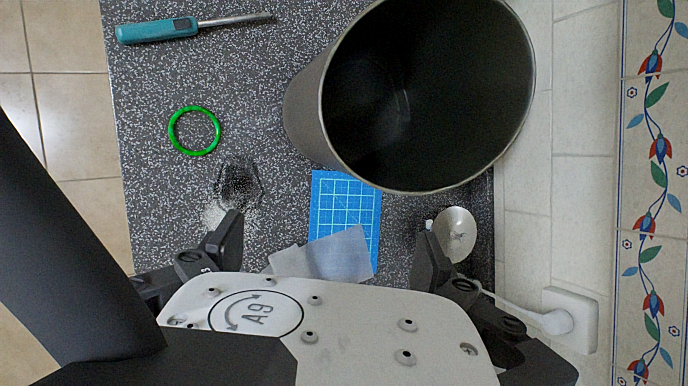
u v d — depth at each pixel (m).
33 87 1.253
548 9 0.634
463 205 0.820
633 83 0.533
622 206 0.564
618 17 0.542
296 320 0.118
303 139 0.520
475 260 0.830
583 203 0.617
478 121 0.523
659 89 0.506
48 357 1.341
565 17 0.611
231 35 0.615
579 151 0.614
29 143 1.262
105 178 1.355
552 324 0.626
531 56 0.464
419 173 0.509
